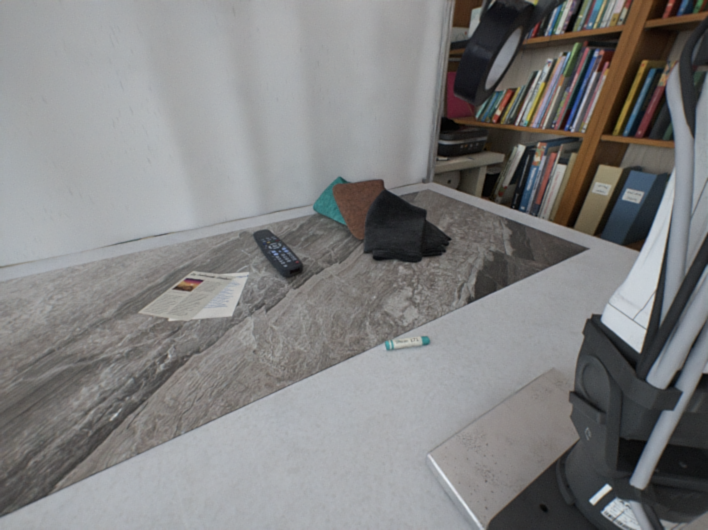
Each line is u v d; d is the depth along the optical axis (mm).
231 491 259
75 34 519
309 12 671
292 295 498
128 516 245
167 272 571
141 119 611
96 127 587
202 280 542
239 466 276
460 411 317
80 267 595
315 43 705
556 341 399
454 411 317
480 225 725
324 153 841
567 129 1321
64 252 646
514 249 617
